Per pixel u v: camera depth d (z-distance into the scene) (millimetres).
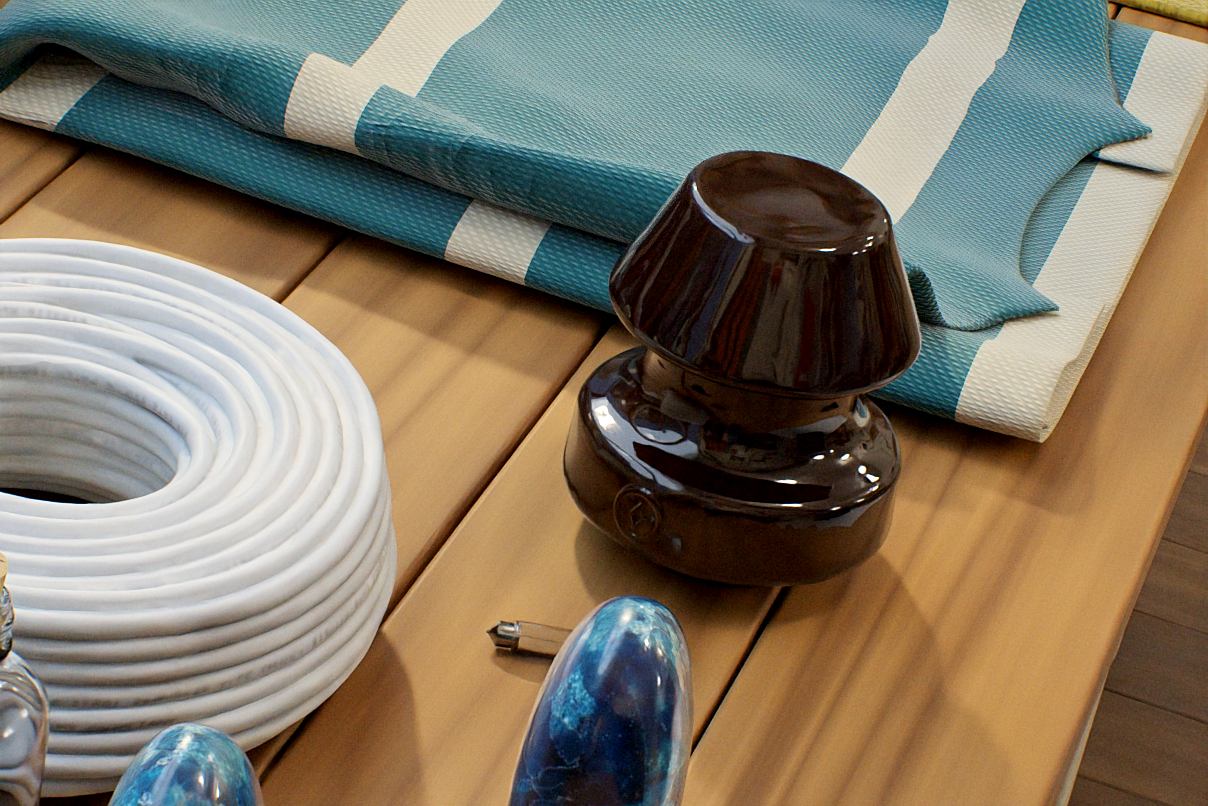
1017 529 990
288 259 1049
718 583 934
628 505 913
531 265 1042
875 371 899
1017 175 1170
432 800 835
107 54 1067
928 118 1189
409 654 885
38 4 1074
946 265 1090
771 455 911
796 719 891
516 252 1045
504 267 1043
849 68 1199
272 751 842
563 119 1109
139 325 894
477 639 896
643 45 1181
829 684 907
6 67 1086
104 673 789
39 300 892
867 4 1243
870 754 884
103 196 1061
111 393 880
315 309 1026
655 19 1198
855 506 916
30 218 1042
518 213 1057
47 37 1068
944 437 1028
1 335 878
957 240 1119
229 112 1067
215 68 1059
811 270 886
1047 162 1181
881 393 1021
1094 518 1003
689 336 891
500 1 1186
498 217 1054
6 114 1080
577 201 1036
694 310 891
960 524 987
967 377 1020
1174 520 2113
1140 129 1206
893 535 976
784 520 906
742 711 890
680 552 911
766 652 915
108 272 907
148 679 794
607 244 1049
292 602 815
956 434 1030
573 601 919
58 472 895
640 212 1031
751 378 887
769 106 1158
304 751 843
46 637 783
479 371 1012
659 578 936
